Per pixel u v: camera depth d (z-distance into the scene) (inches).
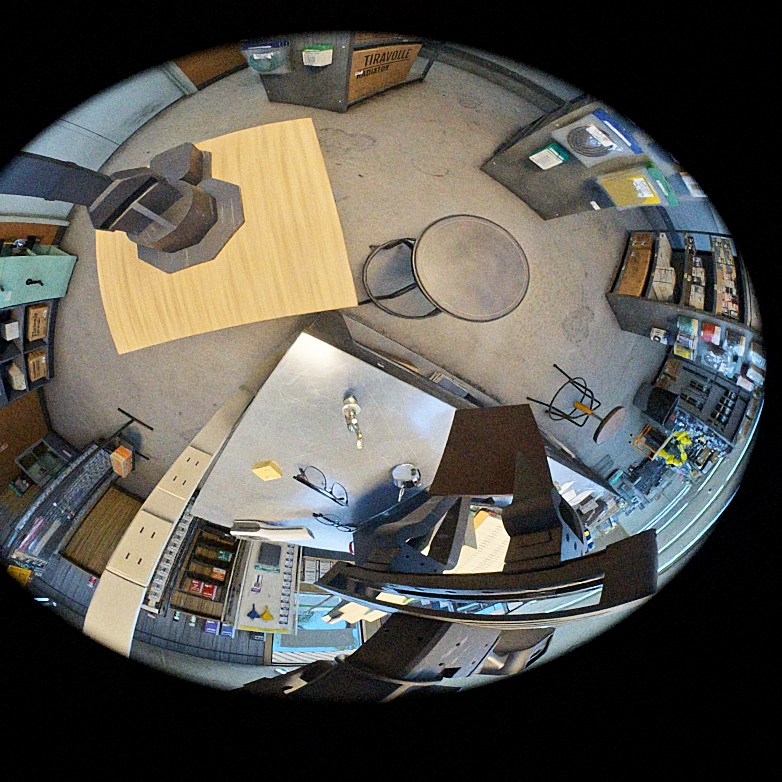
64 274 34.12
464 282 19.40
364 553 16.11
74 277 38.24
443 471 5.02
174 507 6.66
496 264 18.51
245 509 17.68
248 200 10.18
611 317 48.95
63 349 47.59
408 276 45.73
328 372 11.96
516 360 54.62
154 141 20.93
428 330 50.82
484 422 6.70
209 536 86.85
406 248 43.10
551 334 51.63
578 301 47.23
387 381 12.27
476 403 48.68
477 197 36.66
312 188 10.09
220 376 53.92
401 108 22.29
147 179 4.51
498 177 31.82
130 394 55.53
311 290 12.87
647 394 57.45
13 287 16.74
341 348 11.94
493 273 18.91
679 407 38.69
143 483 76.10
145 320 12.95
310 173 9.56
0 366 24.67
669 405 40.52
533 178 24.77
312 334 11.56
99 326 46.06
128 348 13.70
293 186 9.95
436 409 13.16
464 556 8.08
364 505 17.33
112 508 64.73
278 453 14.26
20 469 30.61
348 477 15.45
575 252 40.72
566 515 2.06
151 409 57.81
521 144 15.83
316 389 12.34
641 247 28.26
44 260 23.15
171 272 11.47
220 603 44.77
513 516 1.99
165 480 7.55
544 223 37.98
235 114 21.02
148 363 51.68
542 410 62.85
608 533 106.10
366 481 15.74
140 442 63.96
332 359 11.68
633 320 40.71
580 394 61.54
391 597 7.13
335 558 96.68
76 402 56.78
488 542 13.63
